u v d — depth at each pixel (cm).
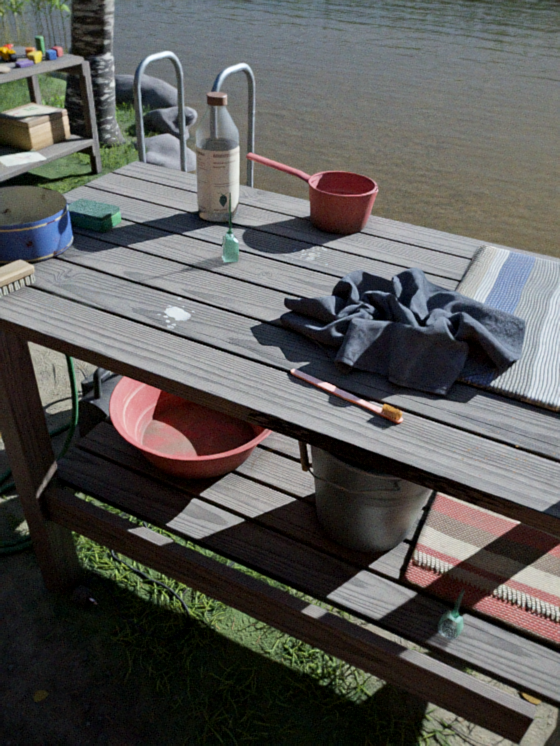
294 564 123.7
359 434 81.8
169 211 135.4
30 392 119.6
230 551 125.5
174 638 144.5
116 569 158.6
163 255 119.0
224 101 120.1
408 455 79.1
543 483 76.4
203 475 138.5
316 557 125.3
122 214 133.0
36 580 155.5
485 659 110.0
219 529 129.7
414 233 132.5
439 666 106.5
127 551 130.0
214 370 91.2
